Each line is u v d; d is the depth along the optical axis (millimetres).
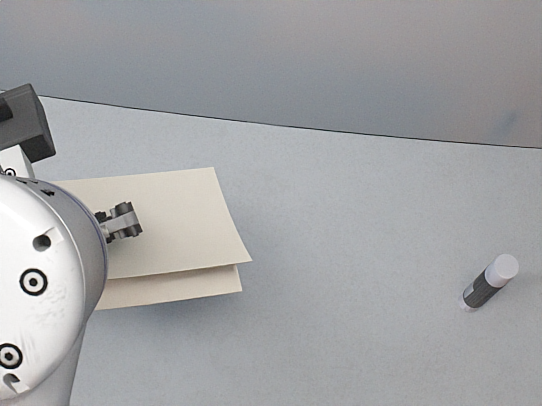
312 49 796
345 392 686
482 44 752
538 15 705
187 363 710
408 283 775
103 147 898
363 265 792
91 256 307
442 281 775
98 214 526
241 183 867
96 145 900
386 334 732
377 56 791
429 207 843
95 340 724
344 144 907
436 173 877
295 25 768
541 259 787
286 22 766
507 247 802
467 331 729
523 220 826
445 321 740
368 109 874
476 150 900
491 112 848
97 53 857
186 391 687
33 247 251
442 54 774
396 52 781
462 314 745
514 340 717
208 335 733
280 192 859
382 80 824
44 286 246
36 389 256
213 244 575
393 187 864
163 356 715
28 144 448
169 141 907
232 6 758
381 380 694
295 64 821
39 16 816
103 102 941
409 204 847
